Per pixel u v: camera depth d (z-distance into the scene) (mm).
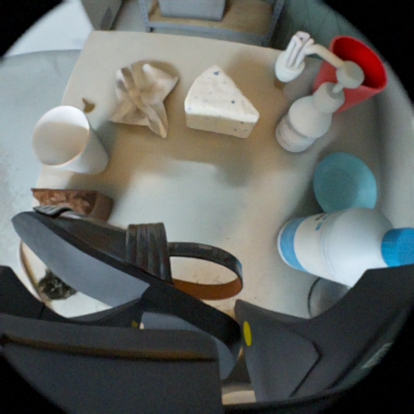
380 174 340
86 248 162
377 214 183
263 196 339
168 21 1322
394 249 139
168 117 359
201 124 331
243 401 292
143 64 374
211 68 296
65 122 283
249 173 344
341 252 181
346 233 181
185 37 382
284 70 309
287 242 287
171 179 344
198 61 374
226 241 330
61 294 274
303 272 322
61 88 1371
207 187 342
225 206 337
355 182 337
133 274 148
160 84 348
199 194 340
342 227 186
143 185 343
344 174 339
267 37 1306
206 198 339
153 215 337
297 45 265
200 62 373
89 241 169
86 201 273
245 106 287
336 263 185
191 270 325
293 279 321
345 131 353
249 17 1324
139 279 144
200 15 1286
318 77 323
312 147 349
